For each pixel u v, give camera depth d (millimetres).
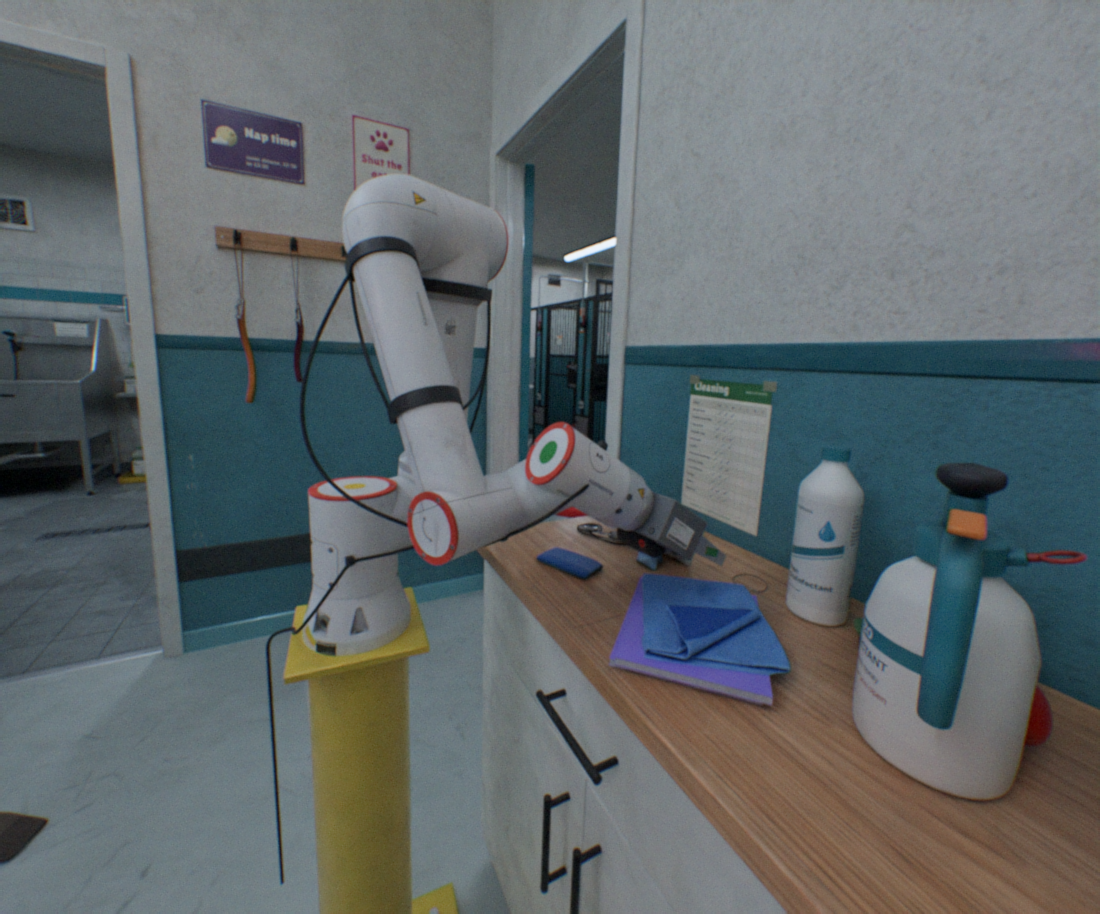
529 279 2149
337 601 620
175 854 1086
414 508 506
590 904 631
